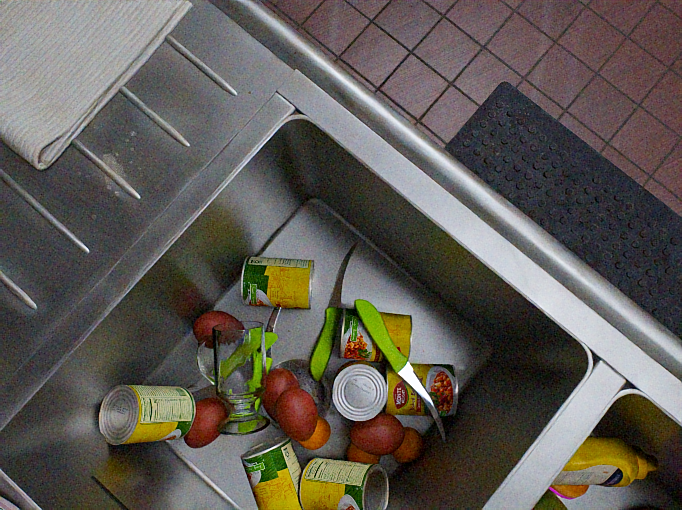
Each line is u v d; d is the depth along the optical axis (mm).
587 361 490
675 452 565
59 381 512
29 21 527
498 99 1493
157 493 634
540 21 1534
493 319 659
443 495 562
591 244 1431
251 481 700
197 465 760
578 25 1532
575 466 601
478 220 507
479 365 781
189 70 534
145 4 527
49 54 521
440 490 579
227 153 517
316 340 787
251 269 730
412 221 557
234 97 530
